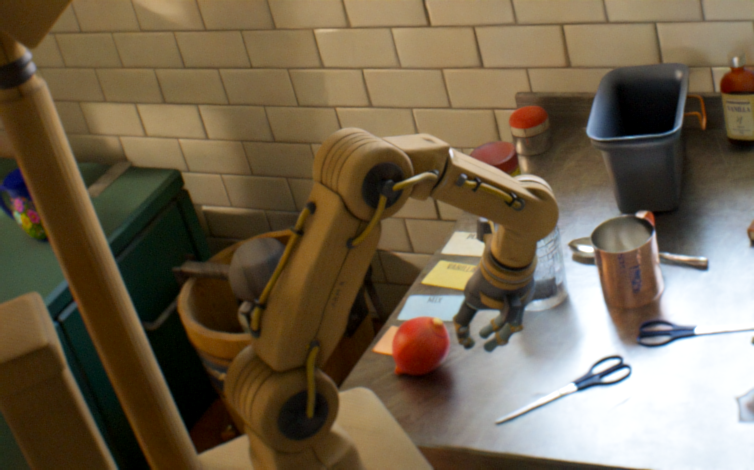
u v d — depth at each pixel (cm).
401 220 238.5
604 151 180.0
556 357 160.4
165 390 132.3
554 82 211.9
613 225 170.1
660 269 167.1
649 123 197.8
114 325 126.4
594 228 184.9
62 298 210.9
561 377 156.7
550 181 199.2
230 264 227.1
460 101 221.1
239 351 203.0
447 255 186.8
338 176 120.5
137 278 228.7
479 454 148.0
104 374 219.1
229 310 227.3
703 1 194.9
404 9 217.2
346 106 231.8
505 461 146.8
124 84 251.8
